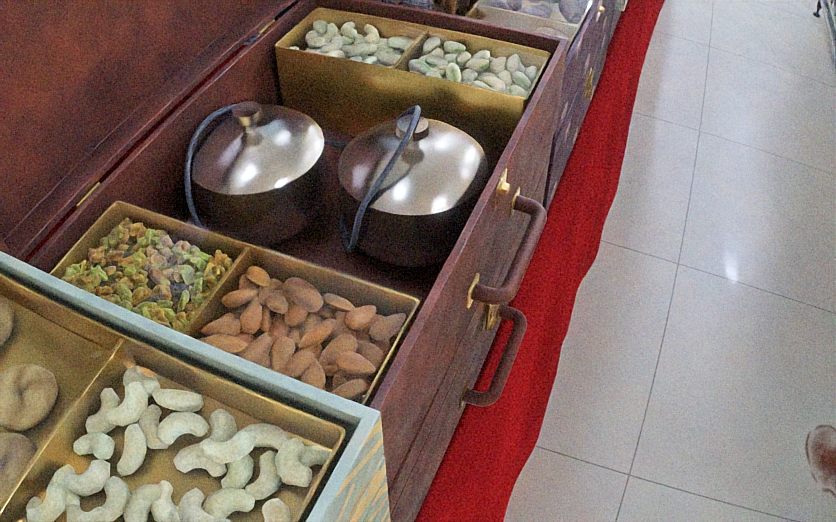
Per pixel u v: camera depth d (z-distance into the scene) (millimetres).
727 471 1271
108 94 454
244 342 369
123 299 391
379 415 276
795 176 1893
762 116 2100
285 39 580
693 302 1572
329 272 395
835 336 1487
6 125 376
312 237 523
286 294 401
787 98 2186
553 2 750
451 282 387
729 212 1782
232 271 398
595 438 1340
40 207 414
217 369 300
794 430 1323
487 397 534
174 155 496
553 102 562
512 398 829
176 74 515
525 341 807
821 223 1755
